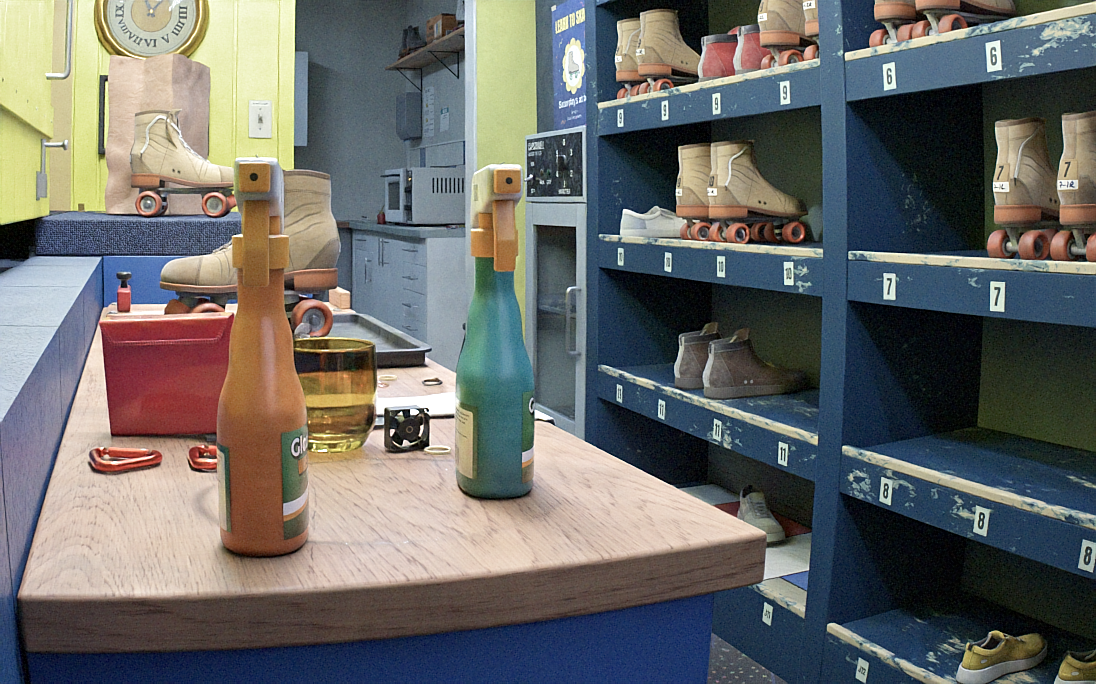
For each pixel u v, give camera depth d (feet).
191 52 10.206
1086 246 4.623
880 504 5.909
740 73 7.962
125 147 7.470
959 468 5.641
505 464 2.223
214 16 10.345
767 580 7.326
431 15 24.864
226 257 4.654
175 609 1.625
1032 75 4.880
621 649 1.862
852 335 6.405
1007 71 5.058
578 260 10.594
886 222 6.515
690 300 10.384
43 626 1.565
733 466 9.877
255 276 1.836
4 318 2.996
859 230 6.453
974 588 6.463
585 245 10.442
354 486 2.344
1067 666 4.604
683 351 8.871
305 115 25.378
